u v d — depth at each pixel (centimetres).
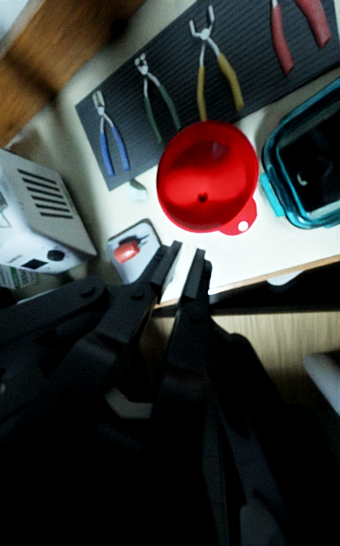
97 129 26.3
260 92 20.2
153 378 61.7
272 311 45.2
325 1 16.9
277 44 18.0
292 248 24.1
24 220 21.3
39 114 28.6
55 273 34.8
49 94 26.5
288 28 18.1
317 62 18.2
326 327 40.9
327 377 37.2
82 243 29.2
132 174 26.8
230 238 25.9
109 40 23.0
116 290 5.5
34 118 29.0
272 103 20.4
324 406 46.8
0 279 36.0
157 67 22.2
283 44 17.7
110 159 27.1
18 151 31.7
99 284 5.0
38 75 23.7
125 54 22.9
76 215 30.1
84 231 30.7
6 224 22.2
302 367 45.3
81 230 30.1
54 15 19.1
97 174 28.8
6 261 27.3
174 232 28.0
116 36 22.7
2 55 20.6
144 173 26.7
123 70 23.3
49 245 25.4
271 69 19.3
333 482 97.2
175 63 21.5
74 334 5.4
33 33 19.8
